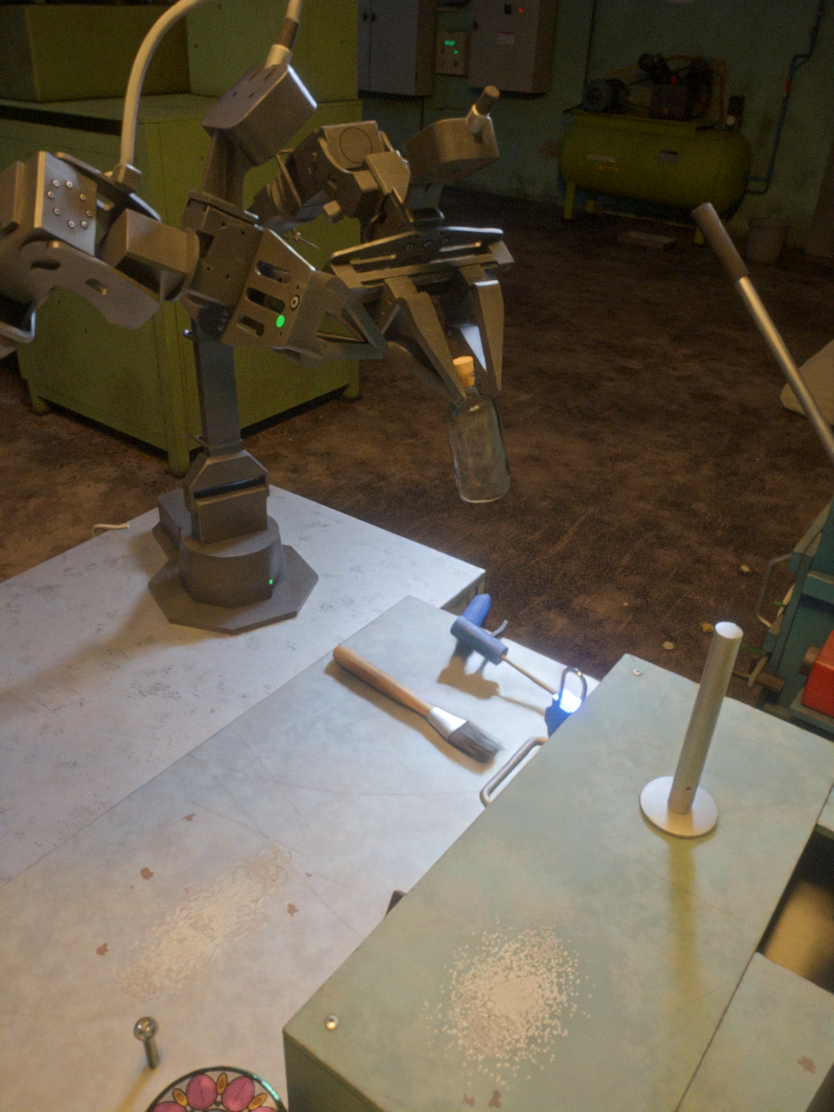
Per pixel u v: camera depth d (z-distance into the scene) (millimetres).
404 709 871
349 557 1248
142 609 1126
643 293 5227
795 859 606
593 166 6523
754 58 6152
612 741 700
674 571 2644
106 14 2815
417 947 540
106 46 2855
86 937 647
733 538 2823
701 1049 491
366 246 591
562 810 638
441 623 994
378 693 890
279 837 733
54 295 3058
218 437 1060
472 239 647
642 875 591
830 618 1558
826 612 1558
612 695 747
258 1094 519
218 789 775
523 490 3047
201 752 812
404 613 1007
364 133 652
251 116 442
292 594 1150
